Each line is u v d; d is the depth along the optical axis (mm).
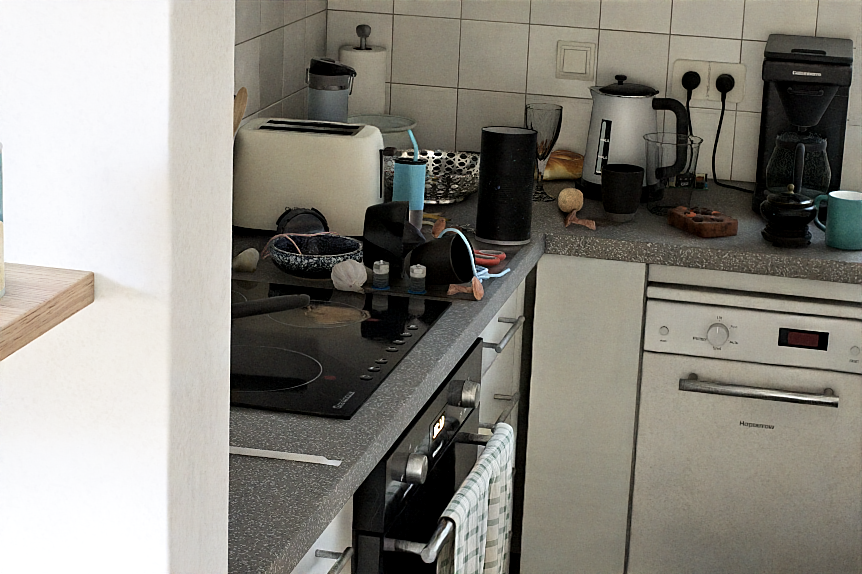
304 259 3164
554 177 4037
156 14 1421
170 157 1448
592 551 3778
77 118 1458
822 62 3684
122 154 1457
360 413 2576
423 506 2795
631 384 3674
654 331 3615
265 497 2274
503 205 3460
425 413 2746
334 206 3432
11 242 1498
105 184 1466
